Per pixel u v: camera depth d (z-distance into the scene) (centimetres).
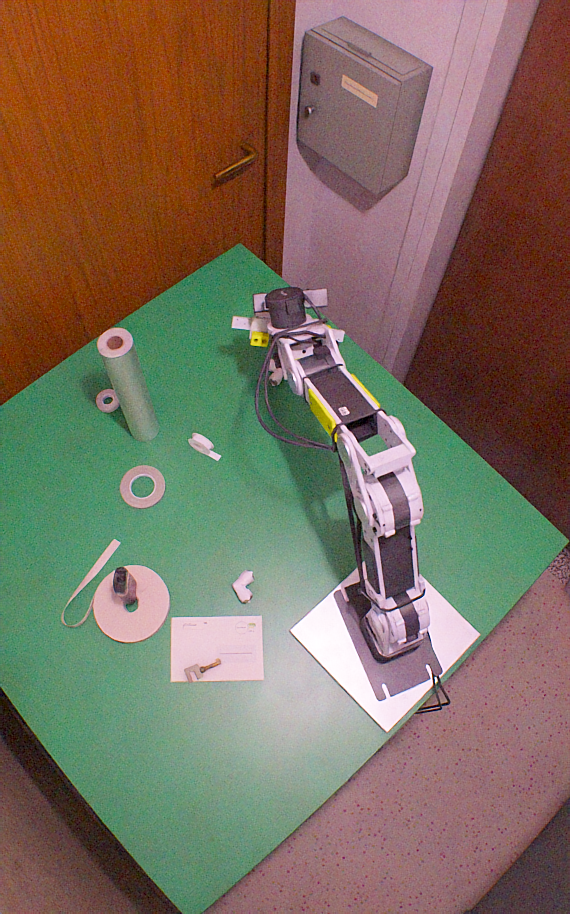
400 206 153.5
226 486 123.4
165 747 102.4
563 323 150.4
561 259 138.2
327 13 125.3
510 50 107.4
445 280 174.8
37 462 123.2
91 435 126.4
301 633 111.0
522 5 97.9
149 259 145.5
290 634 112.1
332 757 103.3
